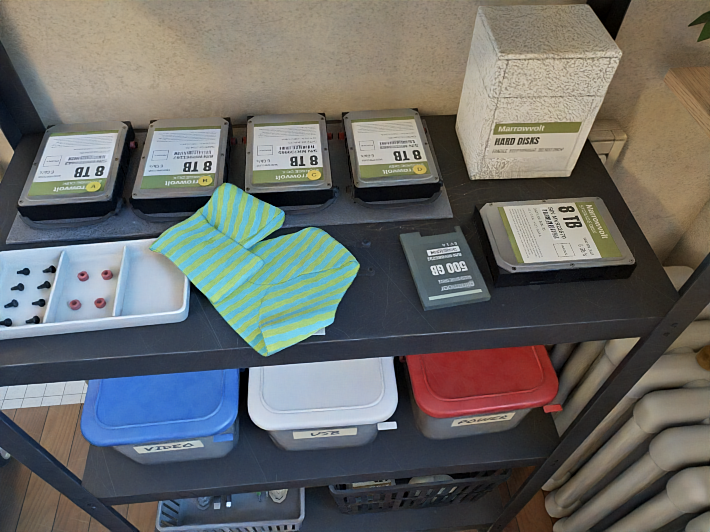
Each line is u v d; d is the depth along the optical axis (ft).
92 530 4.235
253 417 2.431
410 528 3.822
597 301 1.849
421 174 2.095
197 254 1.845
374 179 2.073
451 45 2.323
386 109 2.362
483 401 2.491
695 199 3.245
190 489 2.705
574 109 1.979
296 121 2.293
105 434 2.368
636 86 2.577
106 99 2.365
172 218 2.027
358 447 2.850
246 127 2.419
